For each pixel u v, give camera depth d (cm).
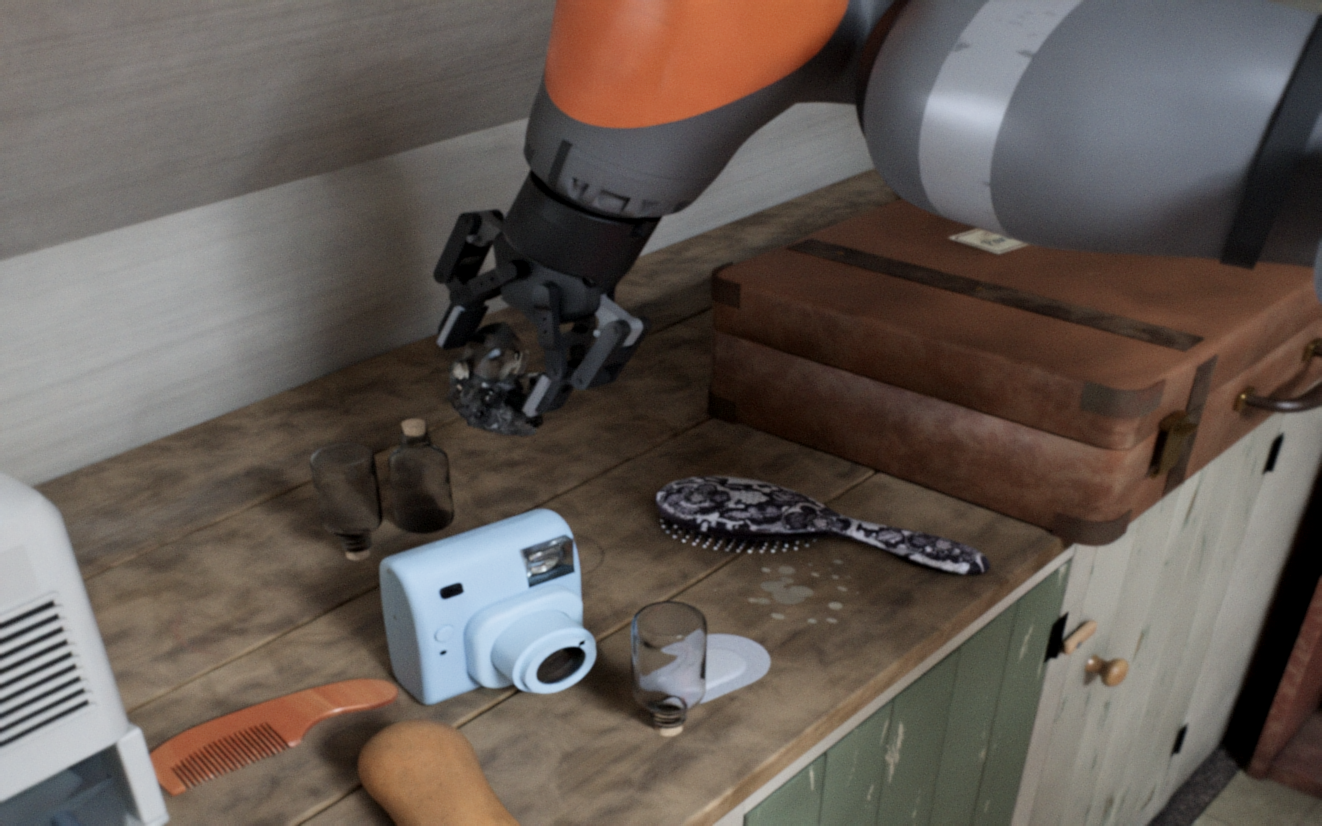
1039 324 103.3
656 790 79.8
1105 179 55.0
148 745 83.2
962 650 103.9
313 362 126.0
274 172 112.0
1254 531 155.2
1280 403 107.9
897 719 100.0
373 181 122.3
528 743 83.3
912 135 58.9
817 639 92.1
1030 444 100.5
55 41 76.4
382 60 101.8
